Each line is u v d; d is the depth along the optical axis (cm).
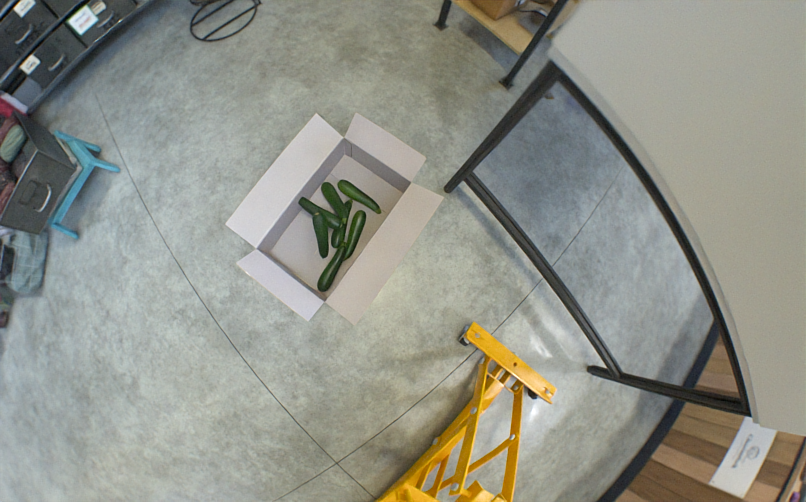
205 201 122.5
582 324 91.4
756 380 26.7
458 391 107.0
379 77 135.1
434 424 104.2
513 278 116.2
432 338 111.6
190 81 135.7
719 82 20.6
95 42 114.4
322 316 113.3
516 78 136.8
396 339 111.6
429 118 130.7
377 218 120.9
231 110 131.5
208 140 128.4
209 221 120.7
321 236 108.0
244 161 126.2
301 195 111.0
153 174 125.2
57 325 109.1
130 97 134.7
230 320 112.5
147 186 124.0
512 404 105.2
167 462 97.9
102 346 108.2
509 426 103.1
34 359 104.2
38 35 85.6
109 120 132.0
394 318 113.3
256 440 102.2
